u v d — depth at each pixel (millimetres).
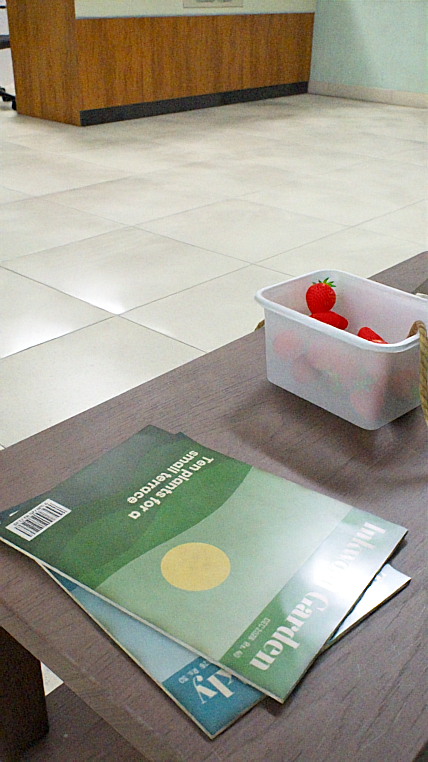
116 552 574
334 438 737
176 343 1940
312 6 5894
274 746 440
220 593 538
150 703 465
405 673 488
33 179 3455
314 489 663
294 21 5799
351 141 4413
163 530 598
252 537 592
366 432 748
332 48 5970
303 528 603
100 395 1693
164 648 498
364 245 2686
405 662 496
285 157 3984
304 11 5839
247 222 2912
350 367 731
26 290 2244
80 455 703
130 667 488
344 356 731
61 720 794
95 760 754
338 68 5994
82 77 4528
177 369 860
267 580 550
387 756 436
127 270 2413
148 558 568
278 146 4241
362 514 620
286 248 2640
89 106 4635
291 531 599
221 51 5323
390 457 709
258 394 812
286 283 828
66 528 597
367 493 659
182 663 487
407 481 676
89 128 4627
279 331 789
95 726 789
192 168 3714
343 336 710
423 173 3712
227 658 486
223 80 5434
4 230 2763
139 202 3139
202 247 2632
